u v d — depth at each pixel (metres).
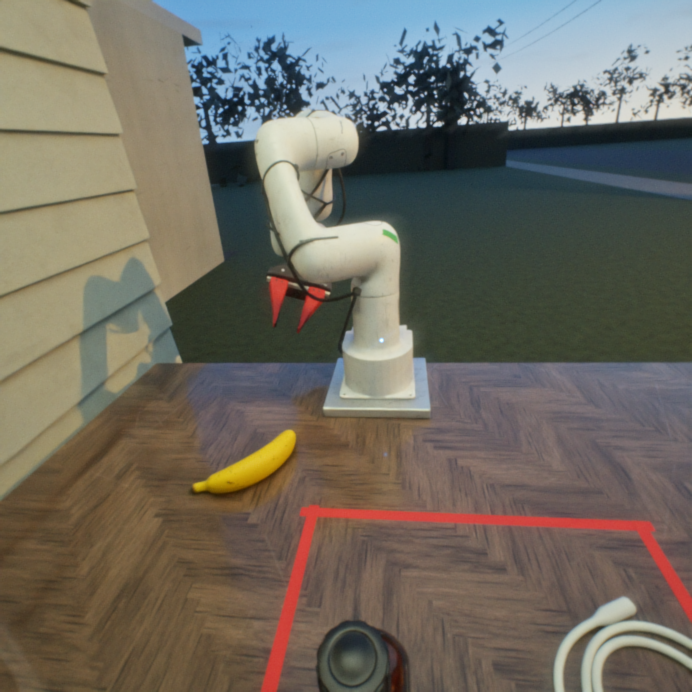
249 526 0.498
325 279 0.605
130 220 0.944
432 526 0.481
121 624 0.402
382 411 0.673
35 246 0.692
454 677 0.344
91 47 0.831
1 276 0.628
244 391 0.783
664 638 0.360
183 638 0.386
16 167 0.661
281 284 0.787
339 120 0.668
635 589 0.400
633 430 0.610
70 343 0.768
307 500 0.529
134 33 3.558
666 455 0.560
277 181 0.602
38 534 0.508
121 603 0.421
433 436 0.628
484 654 0.358
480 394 0.722
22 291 0.672
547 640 0.365
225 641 0.381
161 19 3.987
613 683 0.333
